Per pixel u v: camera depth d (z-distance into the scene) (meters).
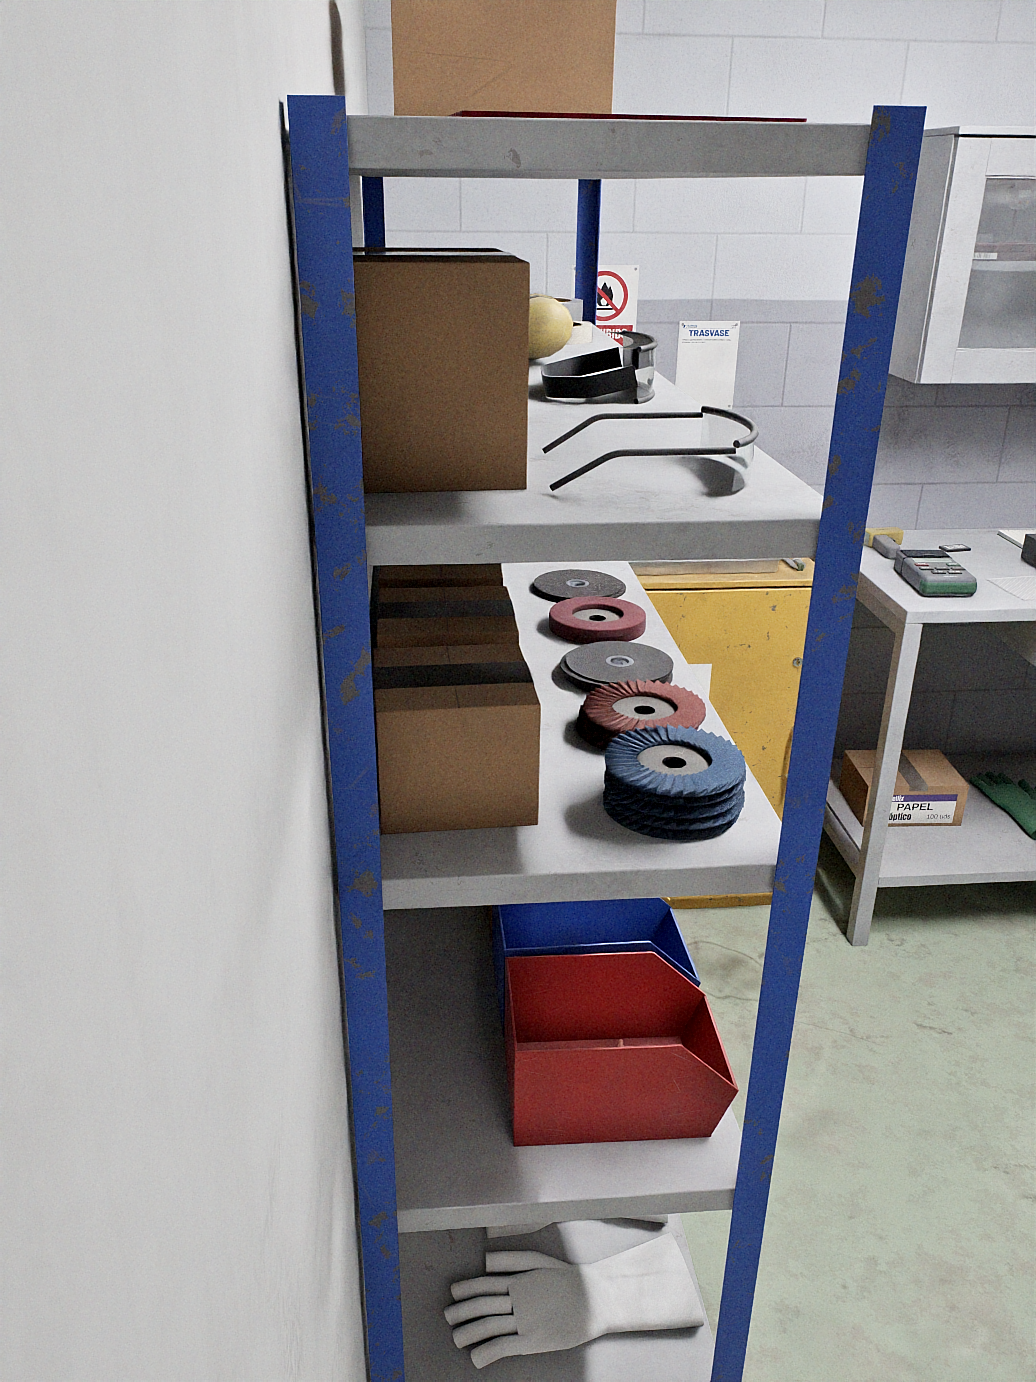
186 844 0.349
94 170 0.266
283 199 0.682
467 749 0.954
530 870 0.930
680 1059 1.112
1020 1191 2.076
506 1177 1.110
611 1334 1.310
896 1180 2.096
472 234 2.556
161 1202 0.304
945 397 2.814
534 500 0.859
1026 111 2.554
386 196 2.507
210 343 0.416
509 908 1.395
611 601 1.468
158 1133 0.303
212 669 0.402
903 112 0.704
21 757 0.206
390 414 0.849
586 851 0.958
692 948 2.727
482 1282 1.341
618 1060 1.107
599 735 1.121
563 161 0.705
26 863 0.208
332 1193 0.828
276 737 0.577
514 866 0.935
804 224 2.612
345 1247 0.936
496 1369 1.270
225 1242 0.396
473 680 0.989
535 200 2.539
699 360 2.719
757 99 2.494
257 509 0.530
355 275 0.805
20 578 0.209
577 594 1.530
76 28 0.255
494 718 0.945
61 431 0.236
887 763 2.530
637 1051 1.104
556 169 0.706
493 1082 1.227
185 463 0.364
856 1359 1.776
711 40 2.437
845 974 2.643
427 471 0.871
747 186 2.567
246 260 0.516
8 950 0.197
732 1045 2.421
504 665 1.021
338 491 0.771
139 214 0.310
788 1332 1.816
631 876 0.935
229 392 0.457
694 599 2.494
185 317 0.371
